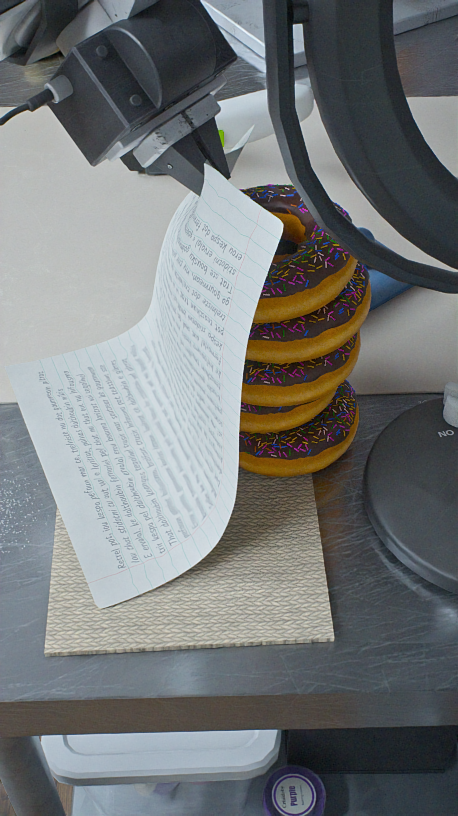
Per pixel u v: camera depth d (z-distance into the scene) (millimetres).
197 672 542
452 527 581
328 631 552
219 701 536
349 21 355
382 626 560
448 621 561
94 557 588
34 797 842
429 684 535
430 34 1048
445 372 695
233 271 498
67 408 674
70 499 617
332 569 586
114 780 945
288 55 367
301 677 539
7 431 666
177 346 584
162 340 669
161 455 636
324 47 362
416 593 574
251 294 488
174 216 665
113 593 570
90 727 556
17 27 517
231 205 498
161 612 563
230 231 498
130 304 751
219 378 530
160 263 670
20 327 734
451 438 626
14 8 483
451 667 541
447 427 634
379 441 633
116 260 788
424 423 640
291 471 612
